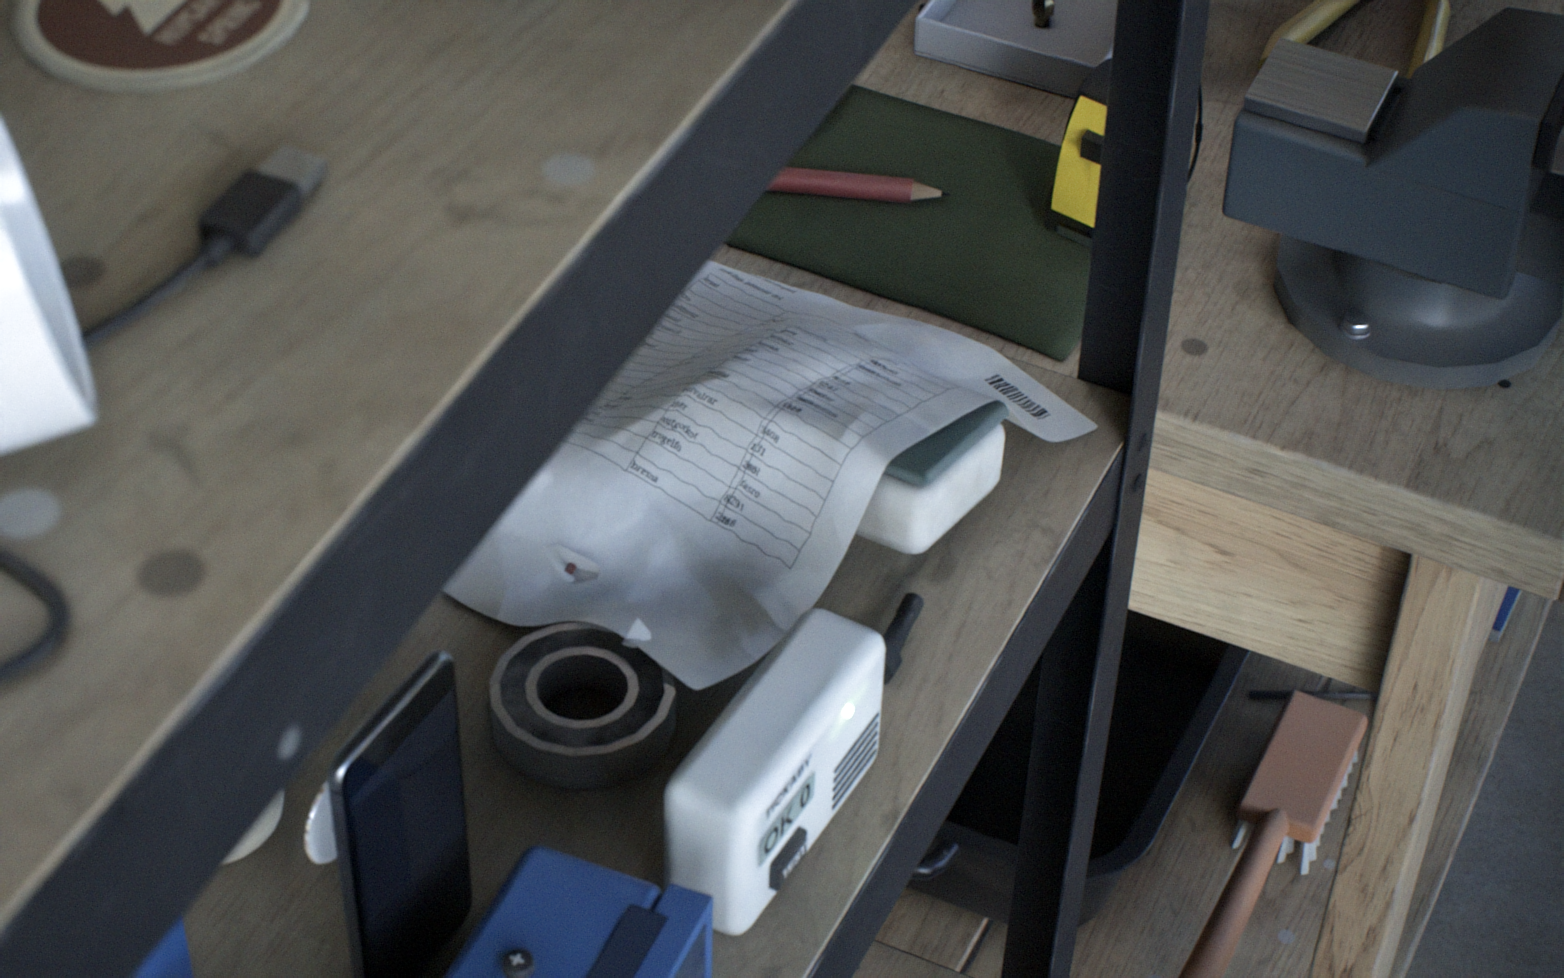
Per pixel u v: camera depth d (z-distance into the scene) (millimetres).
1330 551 1445
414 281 640
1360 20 1619
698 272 714
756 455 1178
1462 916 2275
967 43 1579
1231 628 1512
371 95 694
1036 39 1604
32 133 689
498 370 625
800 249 1472
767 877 1041
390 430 604
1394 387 1381
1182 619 1526
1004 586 1177
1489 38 1340
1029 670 1204
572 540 1189
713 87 691
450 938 1055
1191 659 2180
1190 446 1378
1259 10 1628
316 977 1044
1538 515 1311
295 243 652
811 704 1038
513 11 719
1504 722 2124
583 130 680
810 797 1047
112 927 546
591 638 1138
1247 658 2183
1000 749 2121
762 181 735
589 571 1185
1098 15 1621
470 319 630
